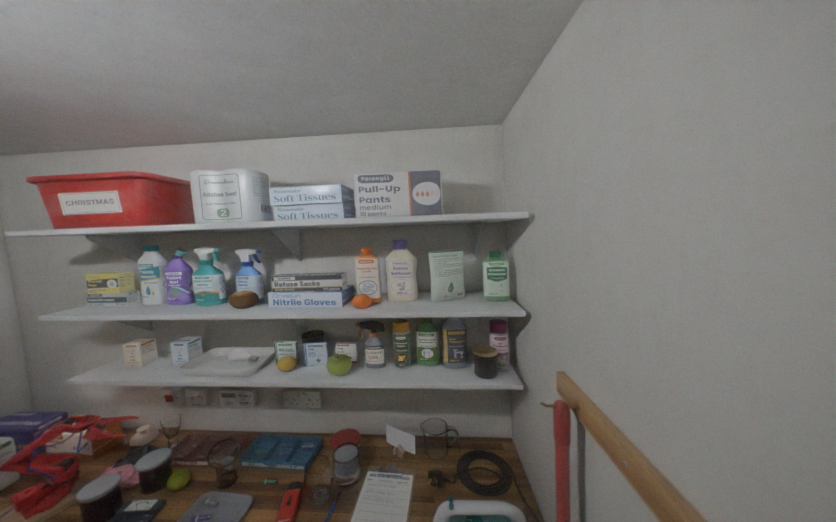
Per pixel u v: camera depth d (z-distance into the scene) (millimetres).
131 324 1041
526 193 751
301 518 769
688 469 300
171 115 806
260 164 1036
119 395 1157
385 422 1075
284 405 1076
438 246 1008
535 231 701
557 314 600
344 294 866
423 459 955
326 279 866
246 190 850
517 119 792
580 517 546
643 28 329
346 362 879
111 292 951
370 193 804
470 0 438
